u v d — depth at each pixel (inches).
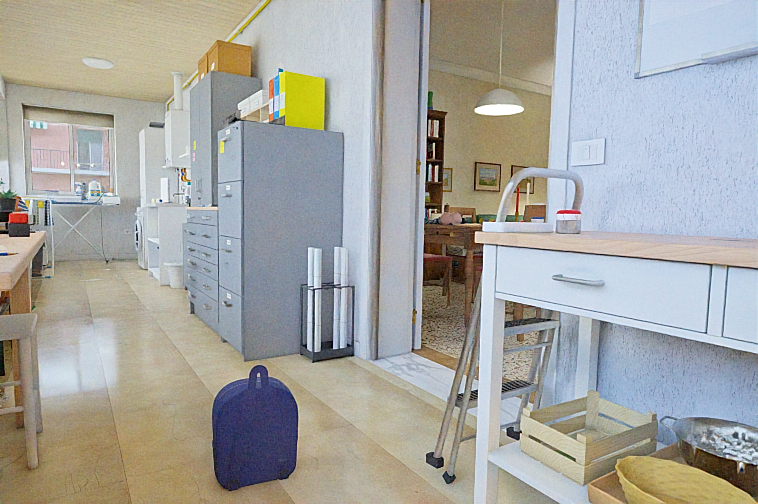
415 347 117.53
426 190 248.69
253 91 160.01
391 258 110.50
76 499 55.18
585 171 61.83
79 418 76.28
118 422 75.15
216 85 153.56
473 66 252.82
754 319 30.73
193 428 73.62
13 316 67.83
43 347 114.12
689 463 43.91
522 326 57.79
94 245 304.51
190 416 77.85
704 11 49.46
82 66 239.96
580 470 45.07
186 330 132.80
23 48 214.32
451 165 257.54
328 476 61.04
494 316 49.84
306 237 111.94
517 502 56.34
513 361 110.71
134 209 314.97
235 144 104.97
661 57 53.14
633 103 56.35
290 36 140.67
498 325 50.27
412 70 109.35
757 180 46.44
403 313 113.64
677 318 34.64
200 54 217.63
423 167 114.20
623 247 36.97
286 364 105.19
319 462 64.40
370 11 103.14
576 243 40.39
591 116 60.90
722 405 49.51
